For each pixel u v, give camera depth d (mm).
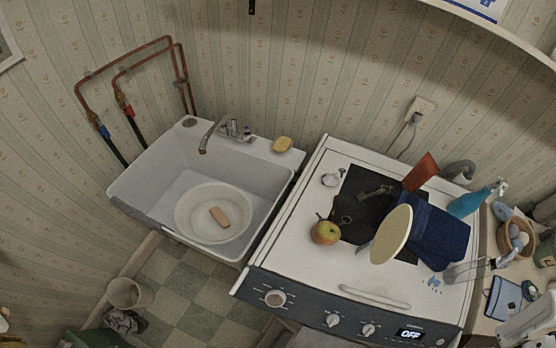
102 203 902
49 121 531
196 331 1162
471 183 851
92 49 541
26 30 310
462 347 422
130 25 608
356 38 615
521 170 654
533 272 528
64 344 614
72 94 566
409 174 677
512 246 535
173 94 1031
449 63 535
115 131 819
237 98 1061
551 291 211
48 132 543
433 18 449
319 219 664
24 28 301
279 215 671
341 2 530
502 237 587
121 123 830
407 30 519
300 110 974
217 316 1238
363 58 664
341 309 521
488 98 546
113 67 658
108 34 557
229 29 753
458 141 736
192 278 1377
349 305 520
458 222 553
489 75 488
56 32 396
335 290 542
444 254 525
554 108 409
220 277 1398
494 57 436
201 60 937
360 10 529
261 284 563
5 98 359
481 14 287
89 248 896
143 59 719
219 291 1340
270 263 583
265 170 971
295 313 539
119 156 841
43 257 641
